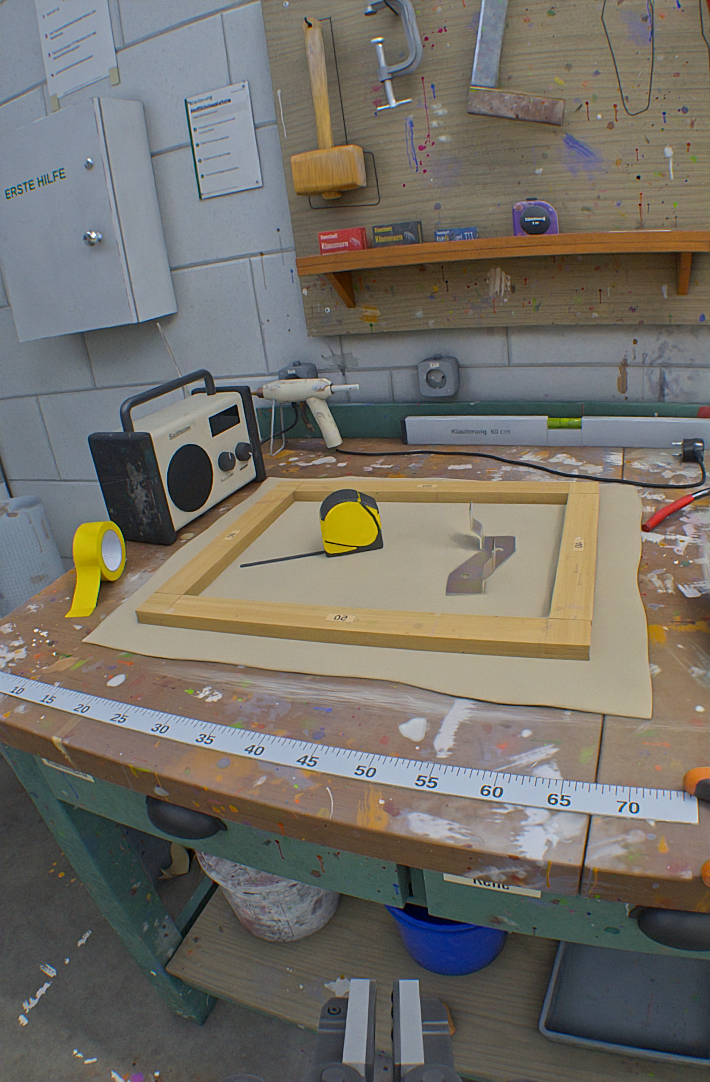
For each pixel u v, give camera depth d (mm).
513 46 878
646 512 849
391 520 918
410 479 1055
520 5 843
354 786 484
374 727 543
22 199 1186
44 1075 924
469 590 720
